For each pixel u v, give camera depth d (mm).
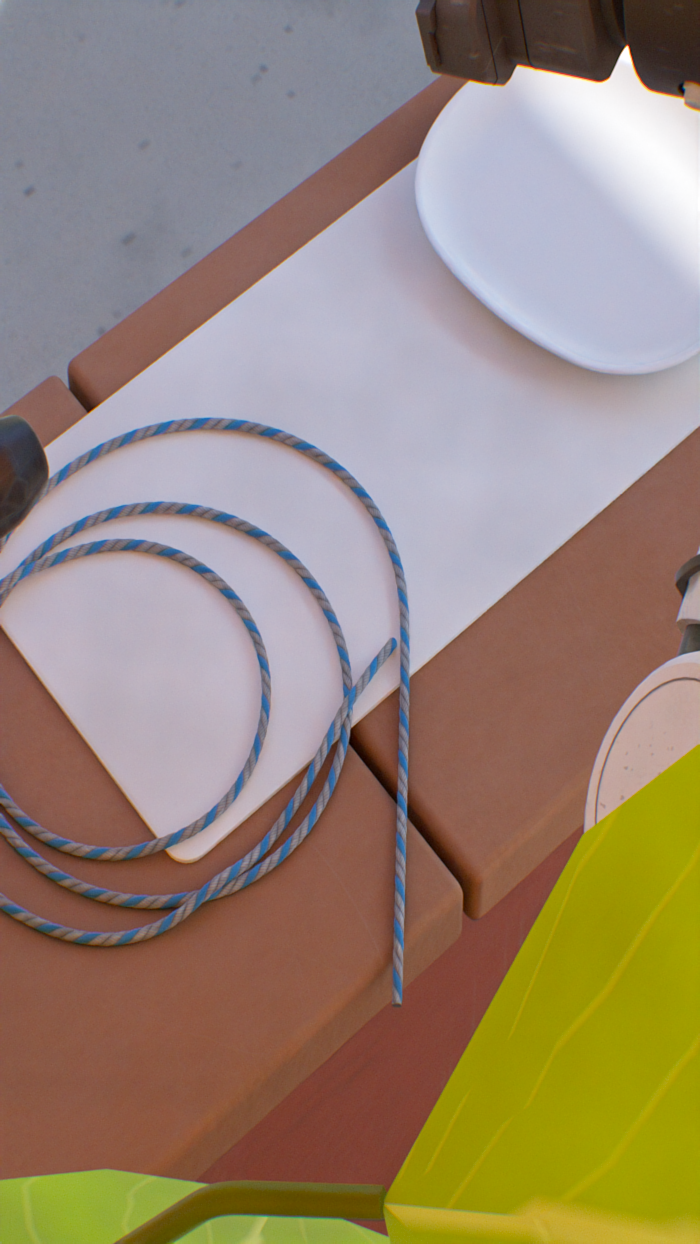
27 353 2563
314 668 1256
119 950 1192
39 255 2618
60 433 1321
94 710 1246
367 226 1378
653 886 508
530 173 1386
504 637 1267
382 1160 1345
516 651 1263
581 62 1103
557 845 1246
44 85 2718
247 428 1315
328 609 1266
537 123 1402
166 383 1332
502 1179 491
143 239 2627
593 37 1095
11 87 2717
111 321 2581
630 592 1278
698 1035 498
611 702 1250
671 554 1288
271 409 1325
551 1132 493
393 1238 490
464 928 1275
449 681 1256
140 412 1324
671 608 1274
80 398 1344
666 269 1357
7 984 1185
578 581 1281
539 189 1381
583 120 1403
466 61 1107
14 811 1219
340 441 1316
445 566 1282
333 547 1288
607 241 1366
